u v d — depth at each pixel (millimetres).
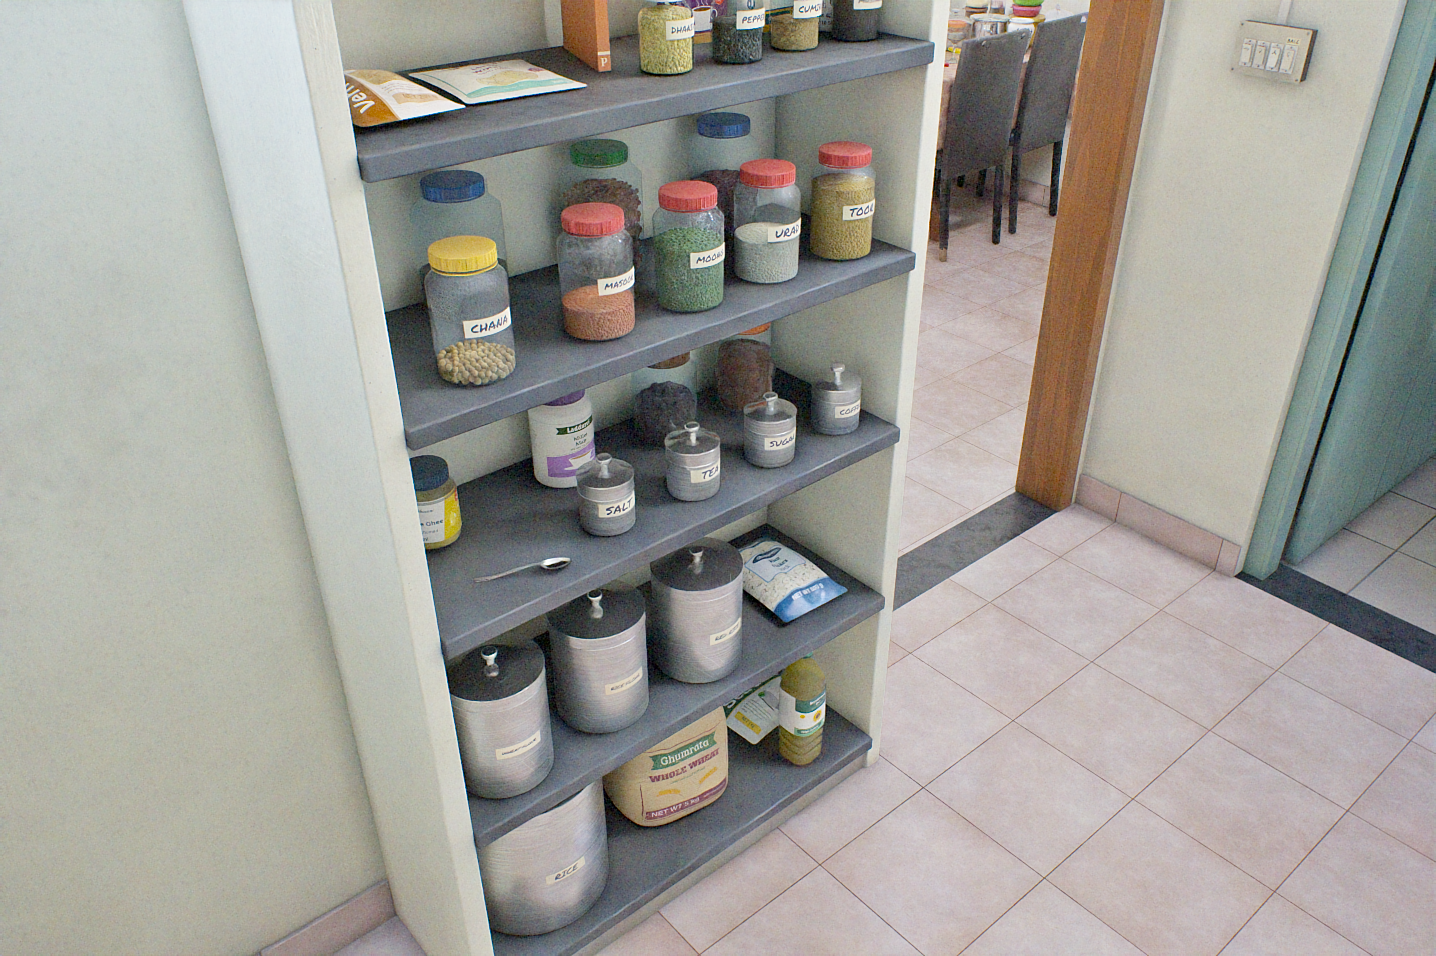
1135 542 3158
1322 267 2571
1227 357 2820
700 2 1618
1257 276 2691
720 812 2207
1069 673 2697
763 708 2398
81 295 1354
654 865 2100
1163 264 2865
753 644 2064
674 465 1764
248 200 1361
